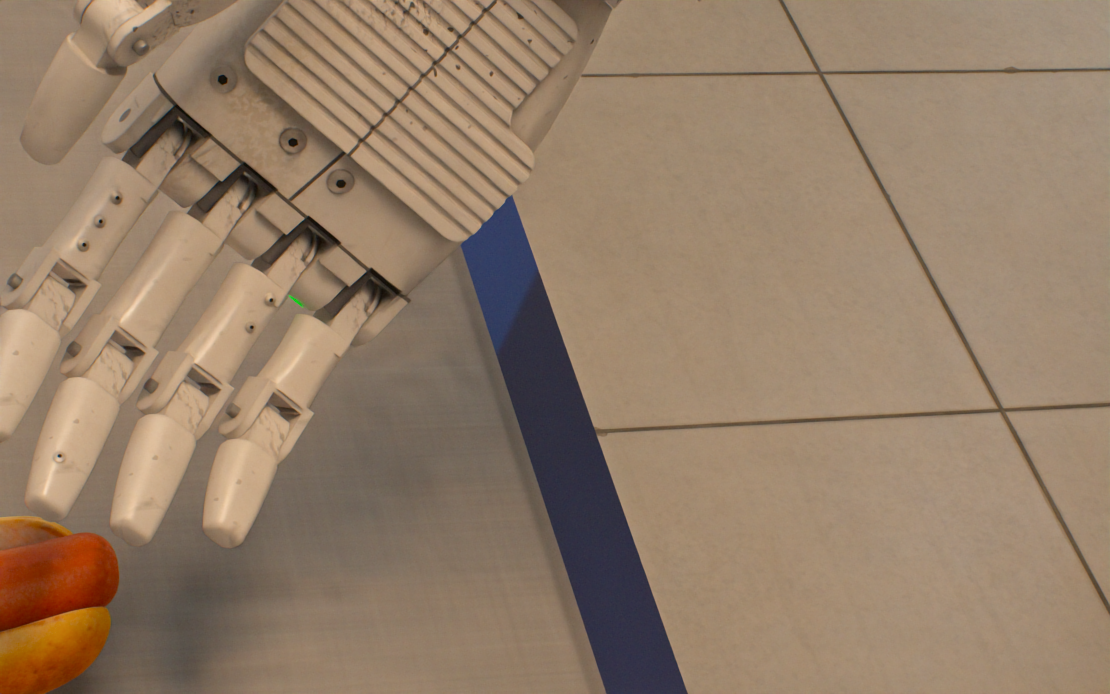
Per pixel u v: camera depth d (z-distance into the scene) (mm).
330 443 771
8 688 657
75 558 665
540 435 790
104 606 674
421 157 630
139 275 627
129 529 610
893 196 2160
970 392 1998
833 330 2023
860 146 2202
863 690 1757
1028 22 2384
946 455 1941
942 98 2273
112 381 621
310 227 659
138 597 715
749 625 1782
